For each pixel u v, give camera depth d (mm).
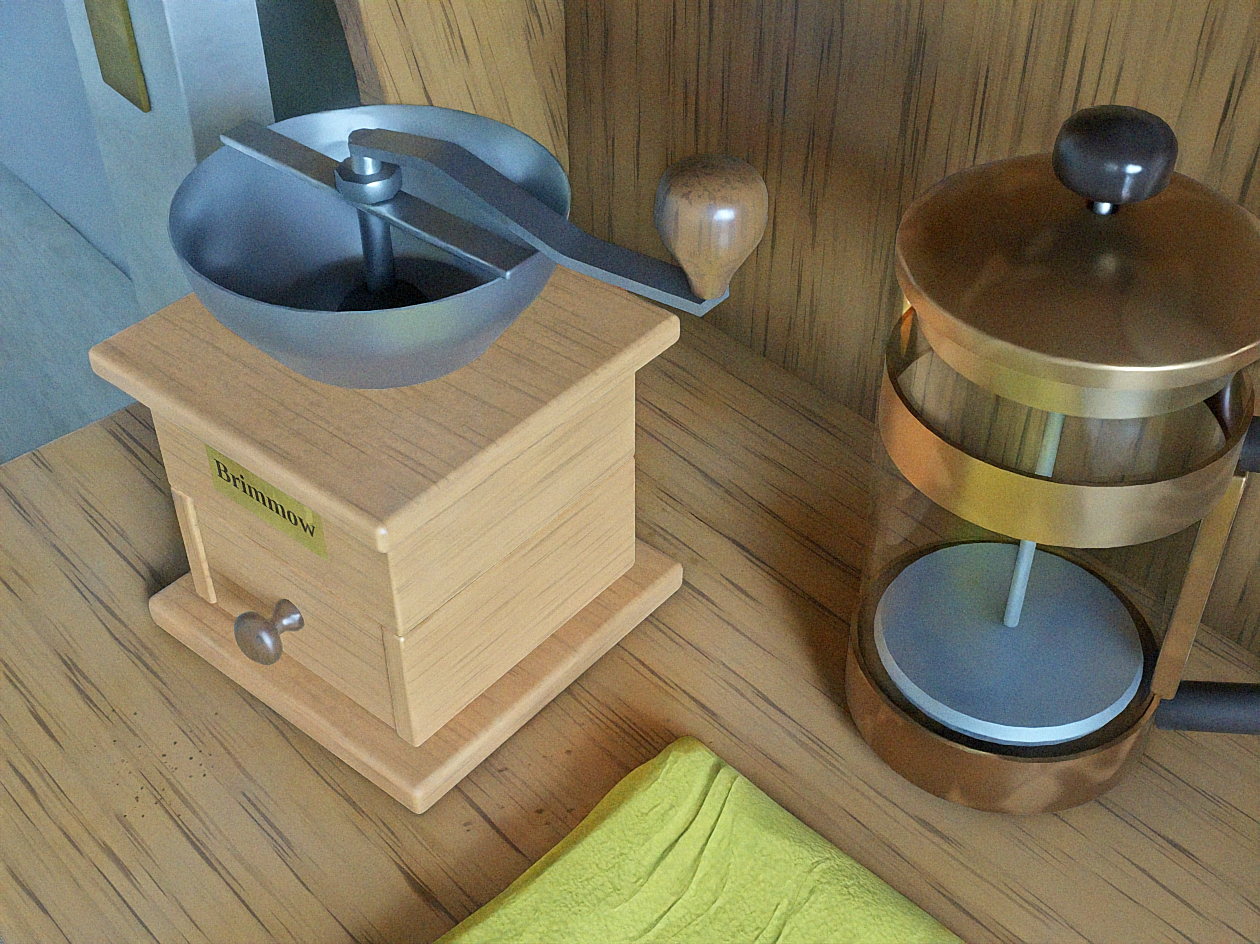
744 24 570
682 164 350
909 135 534
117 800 479
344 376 426
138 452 603
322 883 456
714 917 434
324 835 469
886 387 418
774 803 458
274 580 484
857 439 608
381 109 479
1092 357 358
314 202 482
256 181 471
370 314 397
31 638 529
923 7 506
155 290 793
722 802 451
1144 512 388
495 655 490
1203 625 533
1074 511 387
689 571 553
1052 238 377
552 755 491
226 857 463
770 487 586
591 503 497
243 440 429
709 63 593
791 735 497
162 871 459
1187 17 438
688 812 450
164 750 493
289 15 876
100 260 892
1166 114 457
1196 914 448
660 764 461
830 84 551
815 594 544
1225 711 459
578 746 494
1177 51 445
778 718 502
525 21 633
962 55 502
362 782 484
